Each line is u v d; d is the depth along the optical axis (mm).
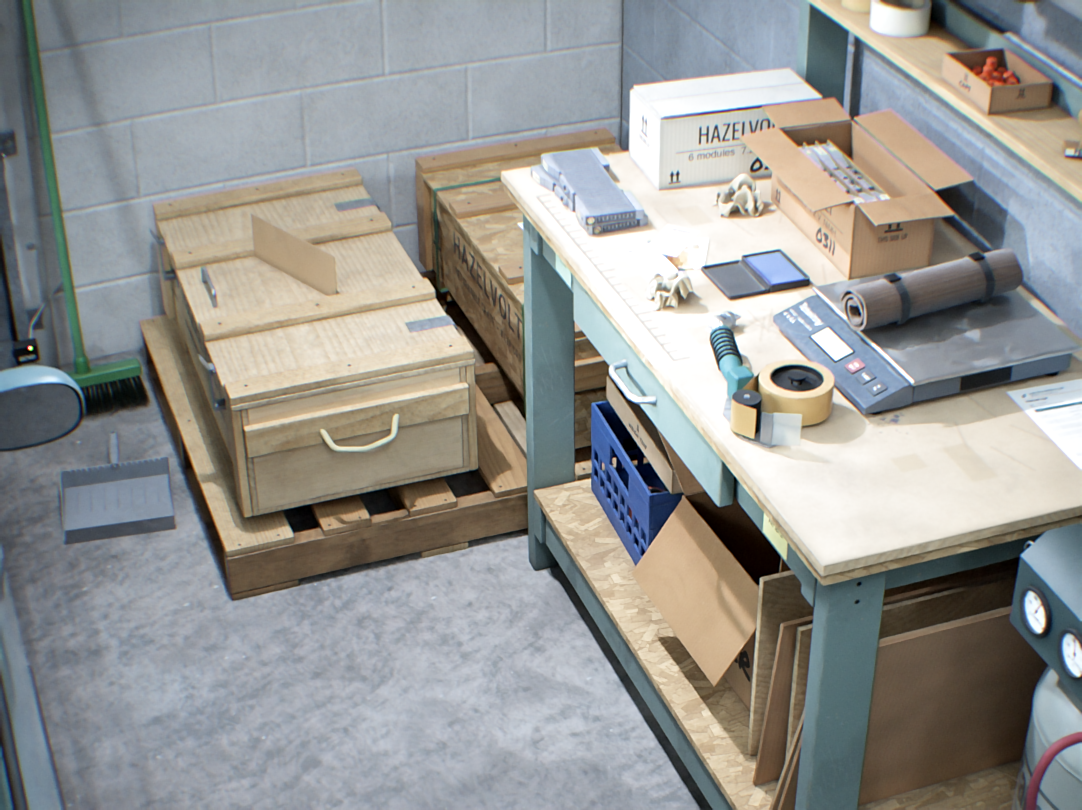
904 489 2588
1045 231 3019
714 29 4037
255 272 3996
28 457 4188
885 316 2777
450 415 3746
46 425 2436
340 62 4315
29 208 4204
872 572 2495
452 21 4360
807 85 3357
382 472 3788
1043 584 2358
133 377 4317
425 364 3677
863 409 2711
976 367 2739
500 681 3597
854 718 2690
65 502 4042
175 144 4277
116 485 4094
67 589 3803
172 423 4270
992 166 3121
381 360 3667
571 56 4534
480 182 4347
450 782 3377
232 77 4233
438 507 3843
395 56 4360
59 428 2447
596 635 3710
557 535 3691
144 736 3456
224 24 4148
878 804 3057
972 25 2982
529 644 3685
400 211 4612
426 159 4408
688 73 4229
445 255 4425
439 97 4468
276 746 3442
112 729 3469
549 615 3757
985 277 2840
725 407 2739
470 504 3869
